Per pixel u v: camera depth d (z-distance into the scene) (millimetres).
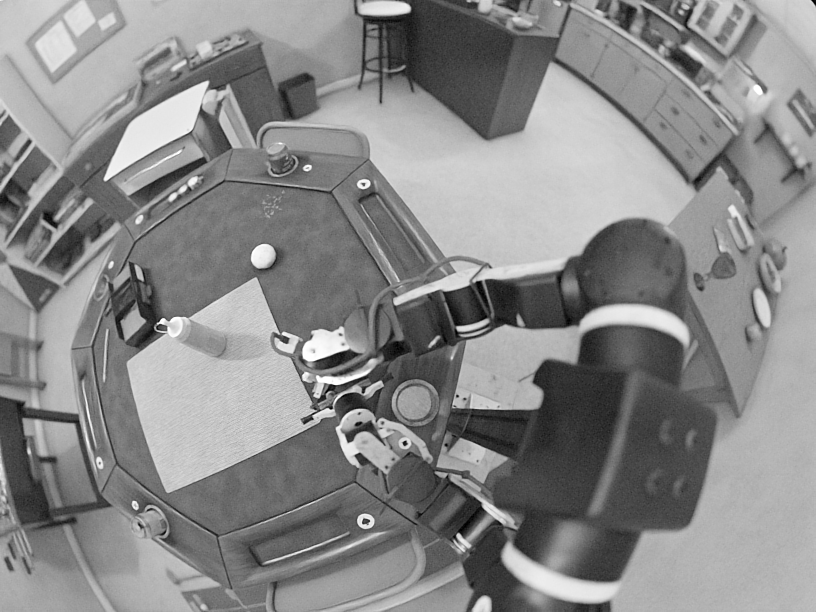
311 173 765
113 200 1280
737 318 634
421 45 1696
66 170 861
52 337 1372
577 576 107
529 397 1298
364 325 363
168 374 590
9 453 369
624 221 209
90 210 1489
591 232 1603
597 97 2233
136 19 665
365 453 359
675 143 1739
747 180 1335
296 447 551
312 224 719
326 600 436
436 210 1630
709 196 837
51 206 1146
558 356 1358
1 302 967
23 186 813
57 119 758
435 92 1966
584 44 1911
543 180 1731
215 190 772
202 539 456
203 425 555
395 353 419
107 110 952
